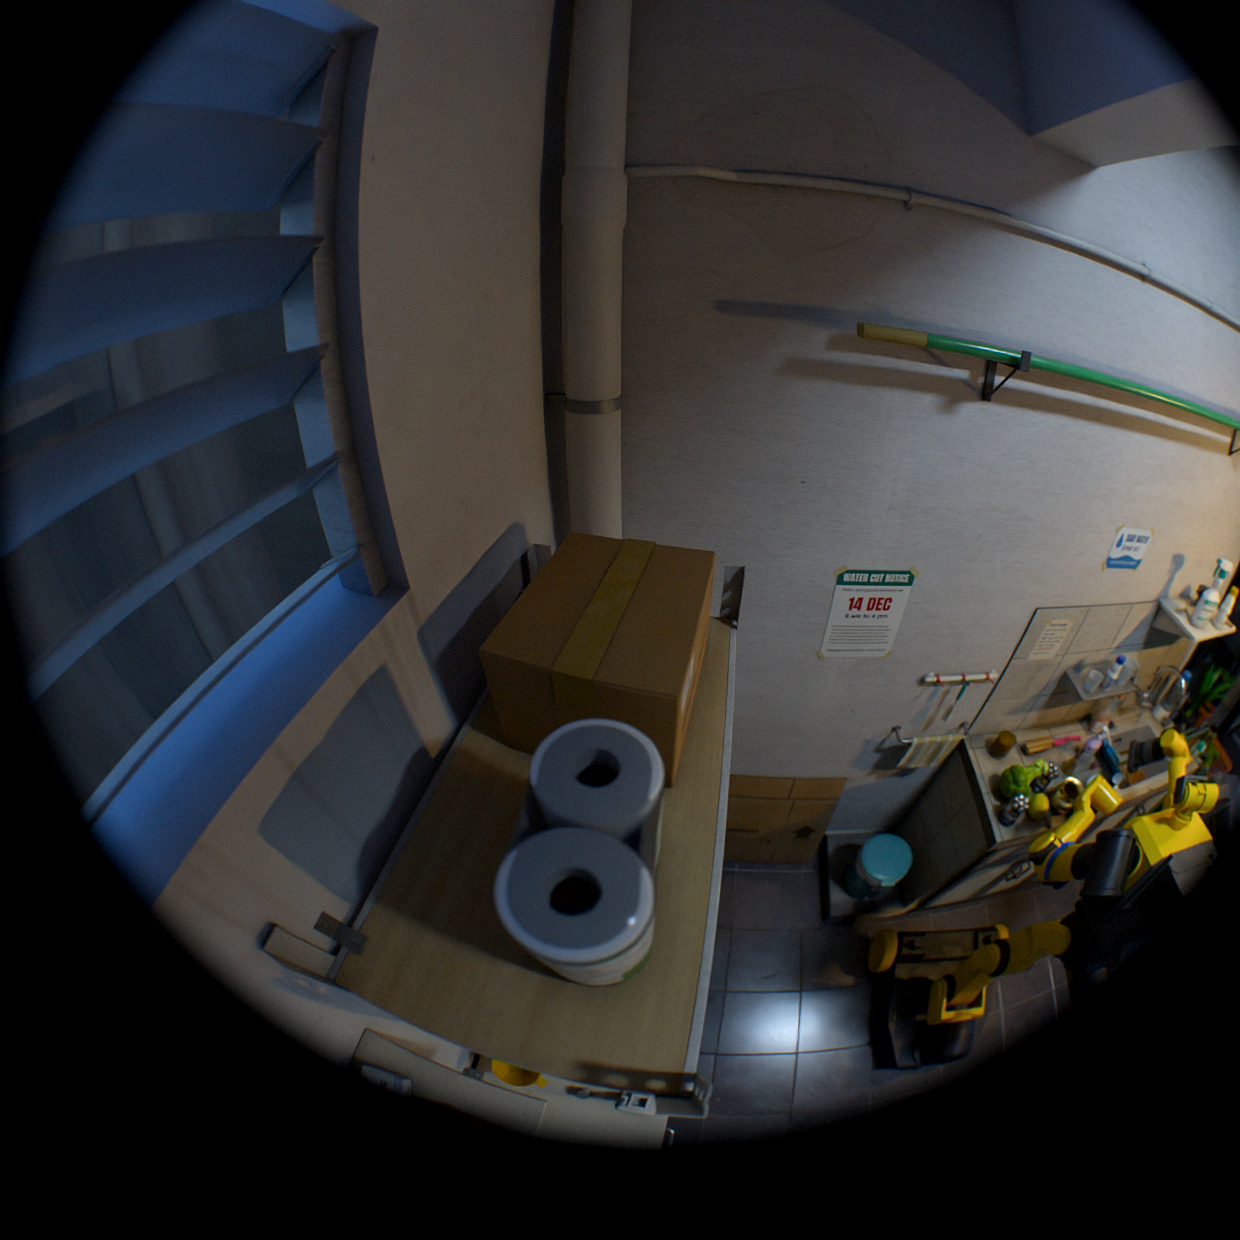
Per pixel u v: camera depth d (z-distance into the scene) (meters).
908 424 0.922
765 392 0.949
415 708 0.503
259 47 0.166
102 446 0.150
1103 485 0.873
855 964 1.025
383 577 0.499
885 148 0.707
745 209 0.810
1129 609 0.980
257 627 0.335
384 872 0.350
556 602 0.584
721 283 0.877
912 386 0.890
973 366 0.847
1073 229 0.668
